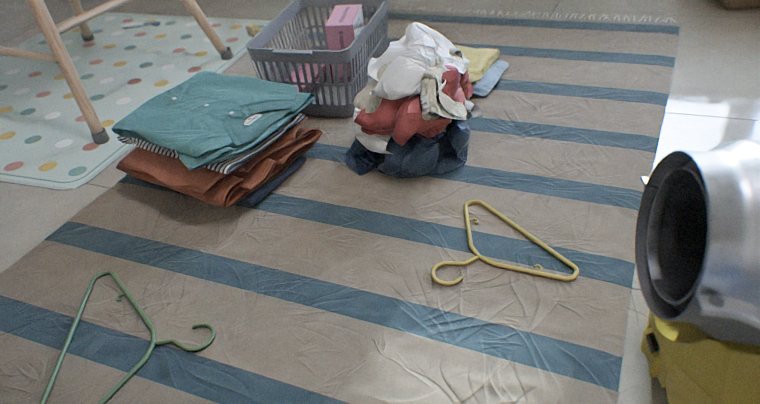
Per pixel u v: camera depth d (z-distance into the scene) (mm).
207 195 1259
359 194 1306
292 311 1051
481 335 970
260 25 2183
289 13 1740
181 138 1255
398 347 966
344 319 1024
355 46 1500
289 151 1345
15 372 1009
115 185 1432
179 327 1049
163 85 1851
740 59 1626
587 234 1136
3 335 1078
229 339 1015
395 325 1003
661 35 1780
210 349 1003
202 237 1240
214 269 1158
